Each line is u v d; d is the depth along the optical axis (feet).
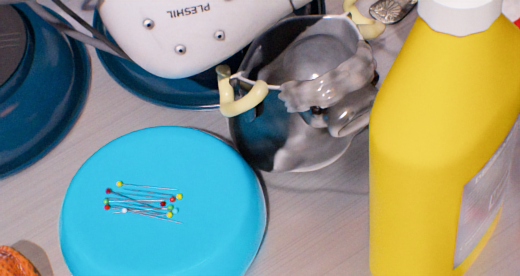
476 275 1.908
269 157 1.954
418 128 1.512
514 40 1.562
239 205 1.892
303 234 1.983
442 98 1.486
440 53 1.461
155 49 1.585
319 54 2.104
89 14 2.327
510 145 1.717
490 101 1.527
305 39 2.042
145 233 1.888
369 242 1.839
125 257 1.857
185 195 1.927
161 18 1.555
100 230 1.897
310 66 2.131
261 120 1.885
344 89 1.759
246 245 1.878
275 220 2.004
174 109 2.162
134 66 2.172
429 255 1.744
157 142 1.994
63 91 2.153
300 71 2.131
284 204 2.022
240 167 1.942
